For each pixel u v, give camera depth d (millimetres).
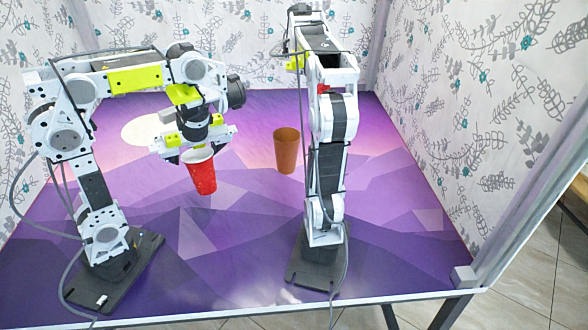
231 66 1383
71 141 532
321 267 782
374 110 1356
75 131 528
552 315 1572
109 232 668
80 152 560
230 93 691
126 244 715
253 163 1080
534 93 614
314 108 570
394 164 1096
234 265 791
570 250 1862
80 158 565
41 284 740
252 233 865
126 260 743
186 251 817
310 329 1492
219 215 908
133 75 542
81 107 518
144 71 550
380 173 1060
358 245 845
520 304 1610
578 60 526
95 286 729
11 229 839
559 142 527
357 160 1107
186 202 941
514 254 685
